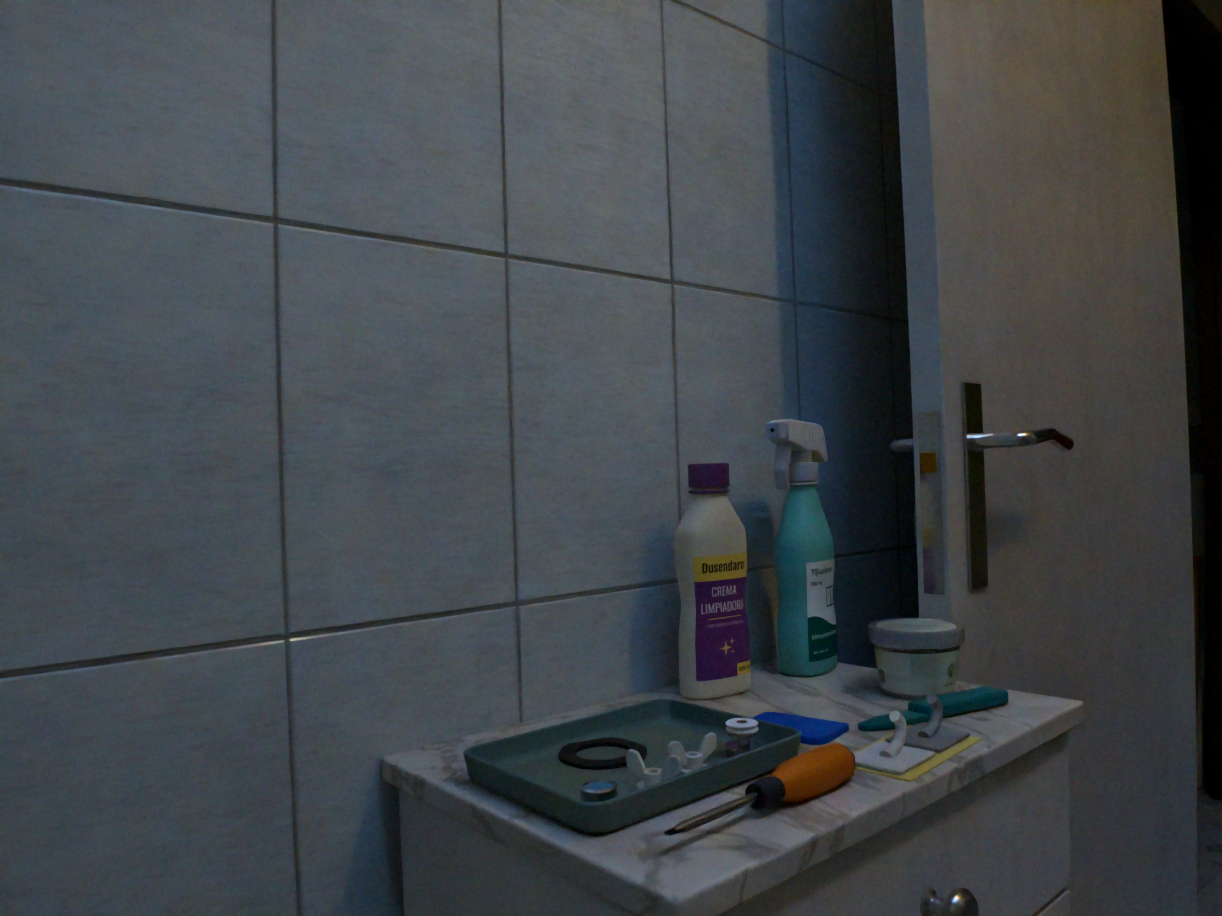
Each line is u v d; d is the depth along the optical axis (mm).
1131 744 1214
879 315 1138
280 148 637
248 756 610
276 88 636
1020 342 988
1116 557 1186
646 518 862
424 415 708
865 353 1114
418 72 712
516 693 757
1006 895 670
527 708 764
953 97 898
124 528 563
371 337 680
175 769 578
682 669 815
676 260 899
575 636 801
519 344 770
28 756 523
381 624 679
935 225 862
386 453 686
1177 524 1389
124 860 555
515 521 762
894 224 1169
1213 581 2486
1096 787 1118
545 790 530
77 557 545
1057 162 1087
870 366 1121
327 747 647
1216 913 1854
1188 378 2704
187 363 592
